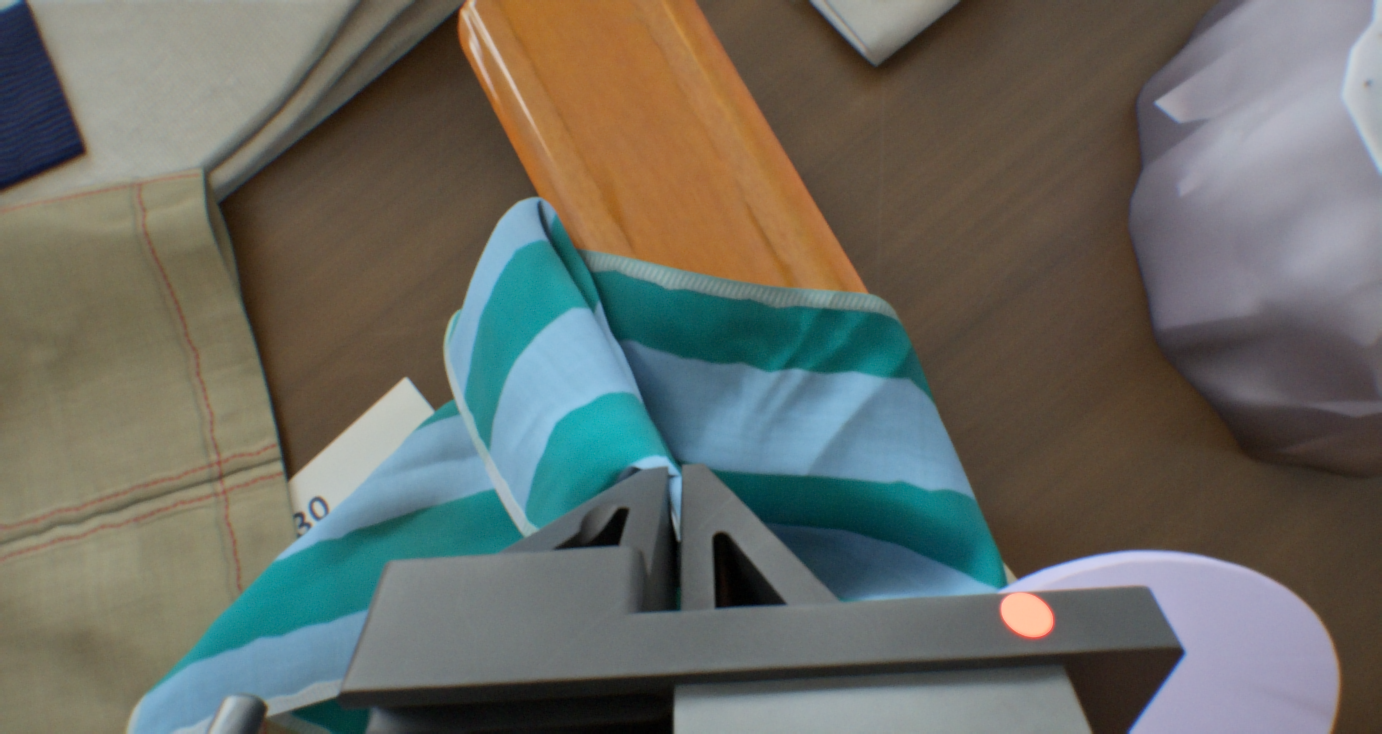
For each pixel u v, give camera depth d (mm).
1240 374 195
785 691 73
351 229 243
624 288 181
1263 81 177
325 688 203
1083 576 156
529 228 177
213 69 241
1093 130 226
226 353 237
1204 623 153
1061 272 221
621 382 155
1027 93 229
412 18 246
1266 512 208
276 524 229
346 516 212
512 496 159
